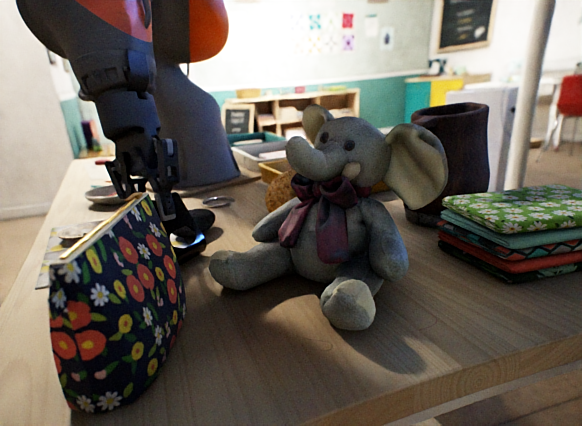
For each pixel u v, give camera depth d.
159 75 0.984
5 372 0.404
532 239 0.476
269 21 6.292
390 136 0.472
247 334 0.425
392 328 0.420
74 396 0.337
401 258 0.434
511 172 3.144
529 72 2.921
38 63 3.571
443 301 0.464
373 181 0.492
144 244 0.403
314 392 0.343
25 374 0.397
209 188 1.005
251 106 4.628
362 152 0.471
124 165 0.587
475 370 0.369
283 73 6.576
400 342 0.398
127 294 0.338
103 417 0.337
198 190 0.987
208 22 0.946
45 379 0.388
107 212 0.884
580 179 3.840
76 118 4.961
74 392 0.335
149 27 0.582
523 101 2.982
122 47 0.542
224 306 0.480
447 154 0.631
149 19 0.567
